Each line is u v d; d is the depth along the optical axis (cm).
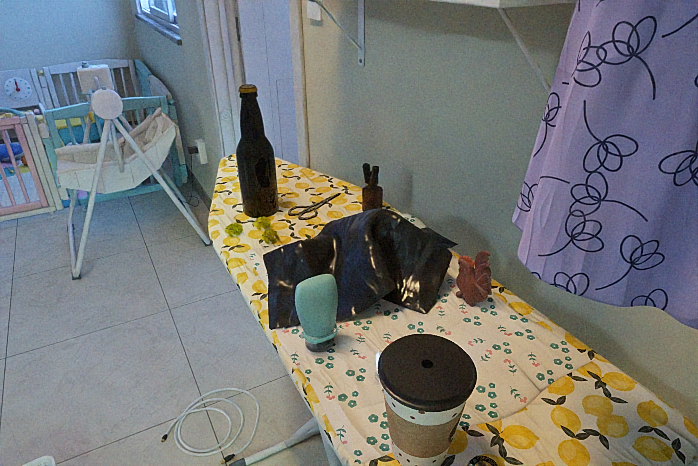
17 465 149.0
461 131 79.7
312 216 90.3
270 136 229.6
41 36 367.6
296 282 71.2
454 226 87.5
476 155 78.0
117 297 221.5
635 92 30.4
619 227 33.7
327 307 57.2
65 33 373.9
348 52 105.6
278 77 219.2
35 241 265.6
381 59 95.1
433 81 82.9
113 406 168.1
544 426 50.5
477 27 71.2
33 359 188.0
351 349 60.4
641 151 31.4
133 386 175.8
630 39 29.2
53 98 382.2
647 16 28.5
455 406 39.9
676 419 51.1
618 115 31.2
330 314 57.8
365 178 89.1
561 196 34.8
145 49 373.2
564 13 58.5
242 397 171.0
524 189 41.0
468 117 77.5
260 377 179.0
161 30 282.5
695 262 33.1
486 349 60.2
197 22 213.9
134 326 204.2
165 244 261.6
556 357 58.9
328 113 121.4
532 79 64.9
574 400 53.3
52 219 287.6
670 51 28.7
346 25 103.6
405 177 97.7
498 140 73.0
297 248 72.1
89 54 386.9
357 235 68.7
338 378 56.3
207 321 206.5
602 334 64.9
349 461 47.5
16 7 353.7
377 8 92.2
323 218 90.4
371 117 103.7
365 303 64.8
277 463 148.7
